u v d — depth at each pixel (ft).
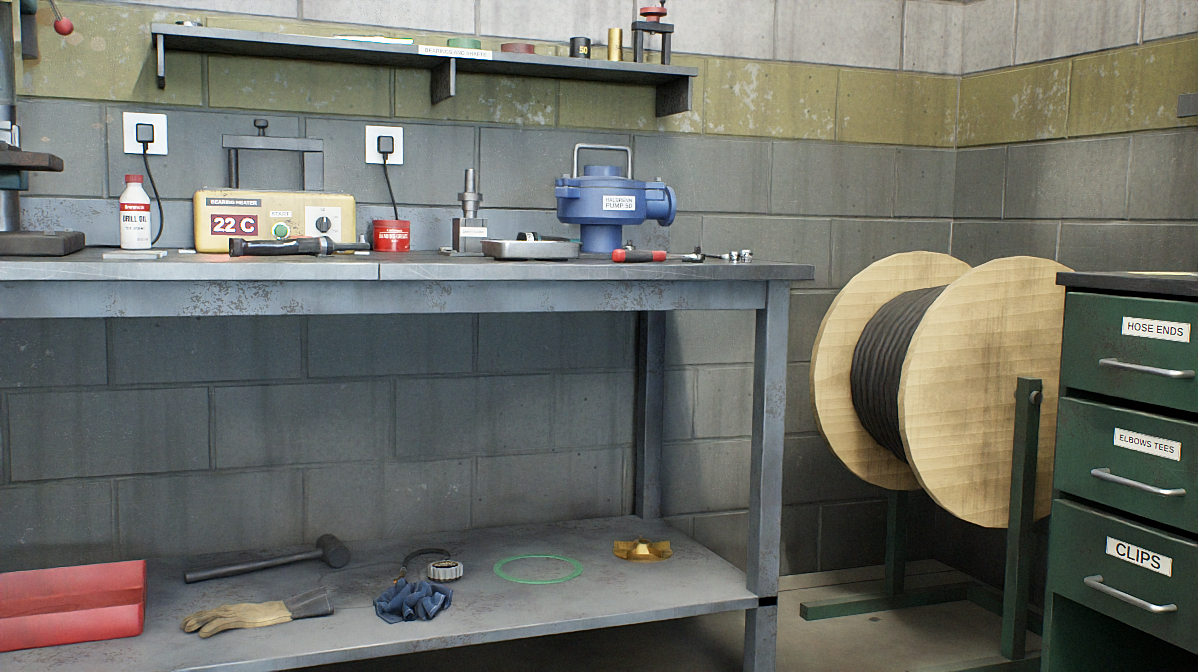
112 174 7.355
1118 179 8.214
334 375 8.046
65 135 7.229
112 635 6.157
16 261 5.170
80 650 6.010
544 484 8.766
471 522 8.583
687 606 6.886
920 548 10.258
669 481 9.186
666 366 9.072
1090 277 6.247
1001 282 7.444
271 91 7.671
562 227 8.477
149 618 6.494
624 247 8.379
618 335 8.866
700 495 9.313
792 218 9.361
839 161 9.468
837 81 9.385
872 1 9.411
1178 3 7.708
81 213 7.219
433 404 8.352
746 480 9.468
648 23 8.222
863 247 9.658
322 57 7.619
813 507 9.760
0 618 6.436
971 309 7.374
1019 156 9.171
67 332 7.360
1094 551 6.272
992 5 9.439
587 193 7.118
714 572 7.538
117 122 7.333
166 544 7.742
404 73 7.999
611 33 8.108
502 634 6.437
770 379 6.931
